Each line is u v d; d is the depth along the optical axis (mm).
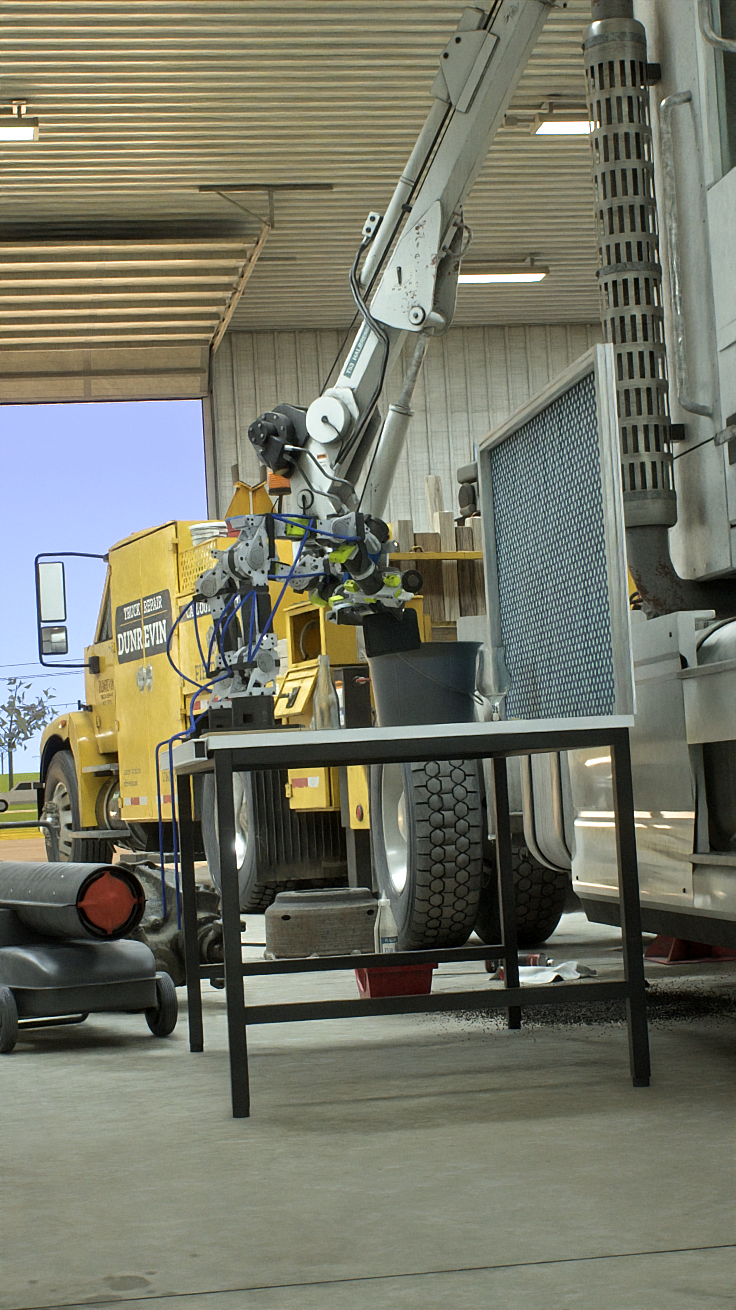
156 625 13573
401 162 17932
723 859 4663
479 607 11903
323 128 16913
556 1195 3478
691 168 5372
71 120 16394
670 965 7535
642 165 5507
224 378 23918
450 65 11052
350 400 11296
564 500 5184
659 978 7077
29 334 22182
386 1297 2844
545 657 5446
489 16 10945
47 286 20322
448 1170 3759
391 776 9142
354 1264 3053
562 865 6583
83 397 23571
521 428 5589
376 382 11296
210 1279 3009
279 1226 3353
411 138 17253
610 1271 2922
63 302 20988
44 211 18849
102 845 15841
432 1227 3280
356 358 11300
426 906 8495
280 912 8392
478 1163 3811
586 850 5863
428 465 24182
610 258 5538
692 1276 2866
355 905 8369
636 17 5761
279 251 20733
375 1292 2876
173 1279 3022
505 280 21491
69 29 14503
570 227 20430
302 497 11357
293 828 12003
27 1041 6235
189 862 5766
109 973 5964
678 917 5085
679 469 5573
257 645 4833
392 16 14599
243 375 23951
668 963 7546
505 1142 4018
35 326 21977
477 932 8987
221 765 4559
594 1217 3287
